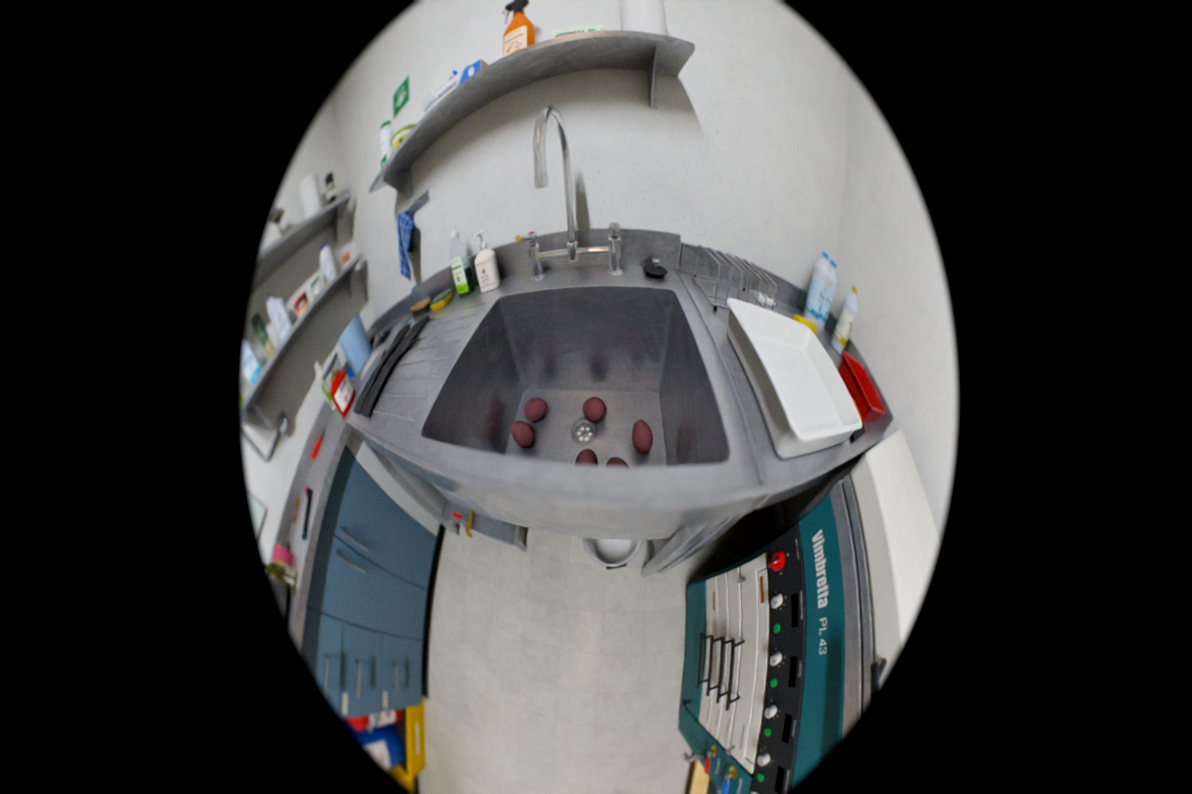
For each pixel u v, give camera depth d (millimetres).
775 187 310
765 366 226
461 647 522
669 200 470
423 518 737
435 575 747
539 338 611
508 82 174
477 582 793
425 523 745
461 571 811
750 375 283
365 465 388
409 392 323
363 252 388
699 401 340
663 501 194
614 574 869
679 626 665
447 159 325
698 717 209
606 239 551
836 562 83
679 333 458
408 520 616
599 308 543
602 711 410
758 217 412
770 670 105
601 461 570
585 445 601
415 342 462
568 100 280
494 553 910
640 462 561
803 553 173
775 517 856
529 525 442
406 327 534
